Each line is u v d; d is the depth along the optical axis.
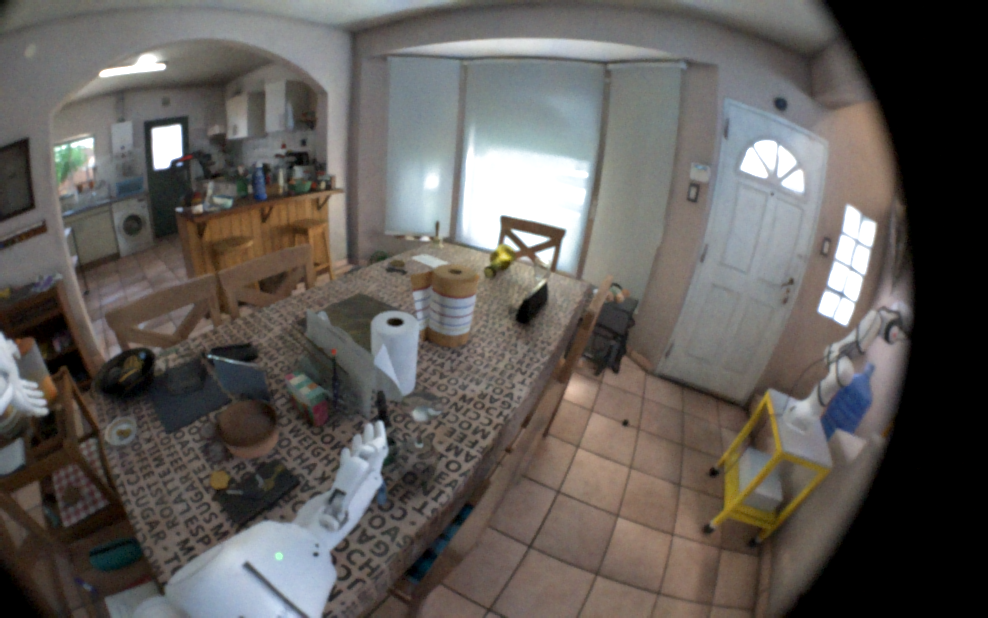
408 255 1.833
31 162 0.998
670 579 0.718
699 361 1.789
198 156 2.200
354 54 2.815
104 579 0.364
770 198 1.193
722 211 1.462
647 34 1.357
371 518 0.526
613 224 2.318
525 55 2.306
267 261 1.321
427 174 3.227
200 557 0.156
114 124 3.199
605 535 1.027
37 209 1.134
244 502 0.501
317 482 0.590
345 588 0.387
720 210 1.470
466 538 0.375
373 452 0.264
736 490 0.843
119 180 3.725
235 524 0.464
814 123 0.765
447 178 3.234
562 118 2.401
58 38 0.783
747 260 1.414
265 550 0.172
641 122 1.858
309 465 0.627
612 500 1.192
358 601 0.391
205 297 1.130
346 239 3.618
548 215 2.778
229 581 0.131
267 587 0.151
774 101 0.947
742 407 1.574
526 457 0.505
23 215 1.047
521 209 2.920
